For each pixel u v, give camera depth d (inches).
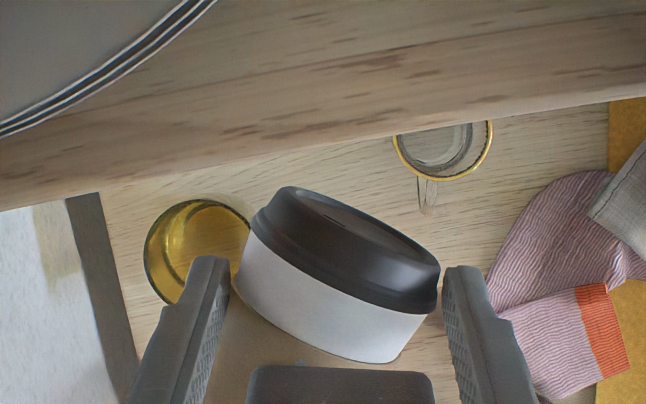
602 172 20.52
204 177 21.57
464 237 21.53
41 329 19.33
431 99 5.36
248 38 5.33
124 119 5.54
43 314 19.60
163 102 5.49
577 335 21.73
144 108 5.51
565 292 21.31
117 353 25.01
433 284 9.18
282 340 8.93
